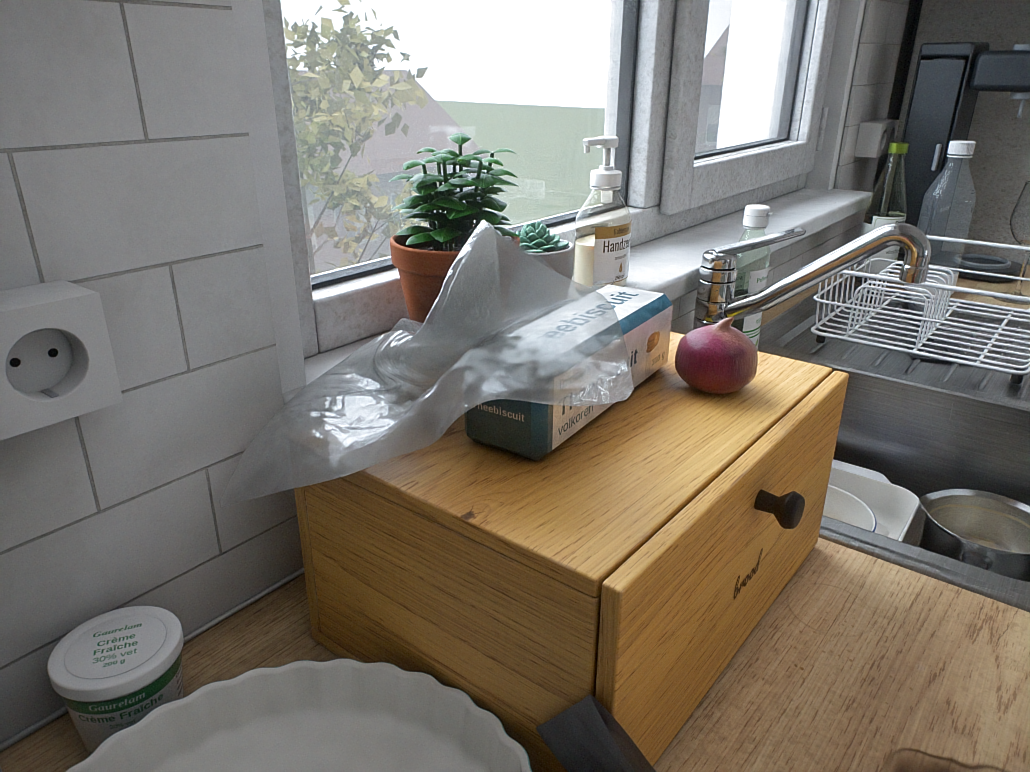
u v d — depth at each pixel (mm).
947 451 1033
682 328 1148
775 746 491
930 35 1640
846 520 959
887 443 1078
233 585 601
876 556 678
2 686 480
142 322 491
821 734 501
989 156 1641
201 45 478
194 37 473
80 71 429
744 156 1253
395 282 733
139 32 448
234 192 519
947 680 545
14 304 402
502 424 478
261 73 524
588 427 528
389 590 491
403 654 504
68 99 428
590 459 485
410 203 649
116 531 513
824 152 1545
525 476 465
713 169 1171
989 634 589
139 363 496
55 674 457
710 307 941
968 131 1561
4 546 460
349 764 467
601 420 538
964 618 606
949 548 900
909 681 544
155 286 492
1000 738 500
